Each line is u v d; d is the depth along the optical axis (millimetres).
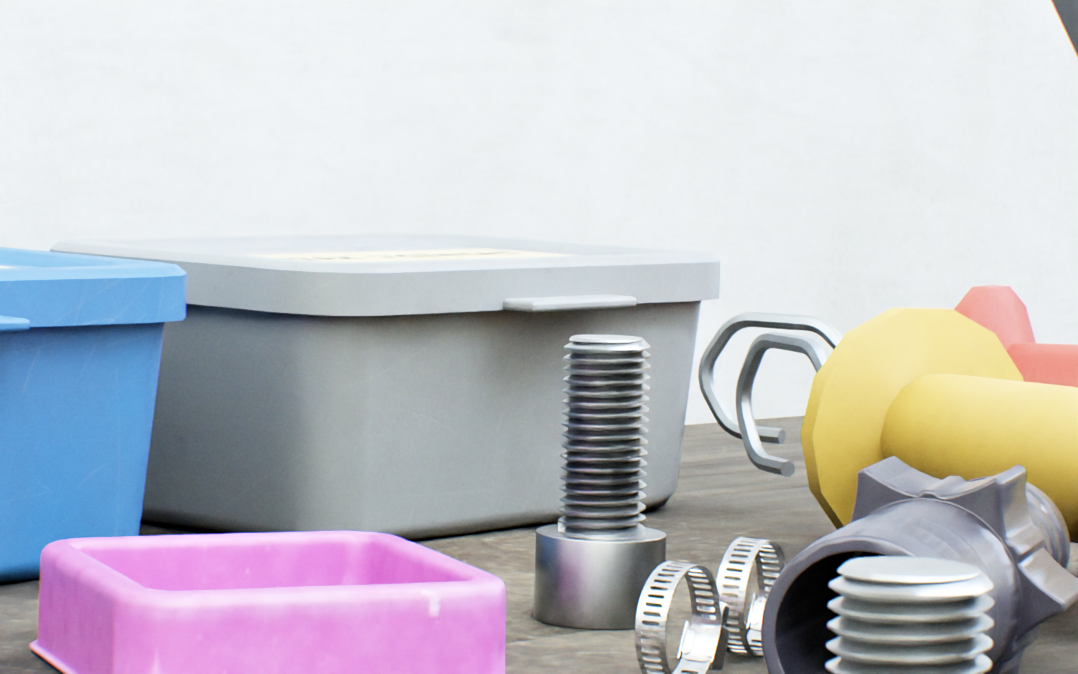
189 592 607
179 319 767
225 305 817
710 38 1163
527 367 859
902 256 1254
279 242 927
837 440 819
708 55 1163
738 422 920
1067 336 1338
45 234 956
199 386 834
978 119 1283
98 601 621
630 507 717
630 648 690
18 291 729
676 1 1148
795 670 578
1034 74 1308
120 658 608
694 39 1157
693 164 1162
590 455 713
